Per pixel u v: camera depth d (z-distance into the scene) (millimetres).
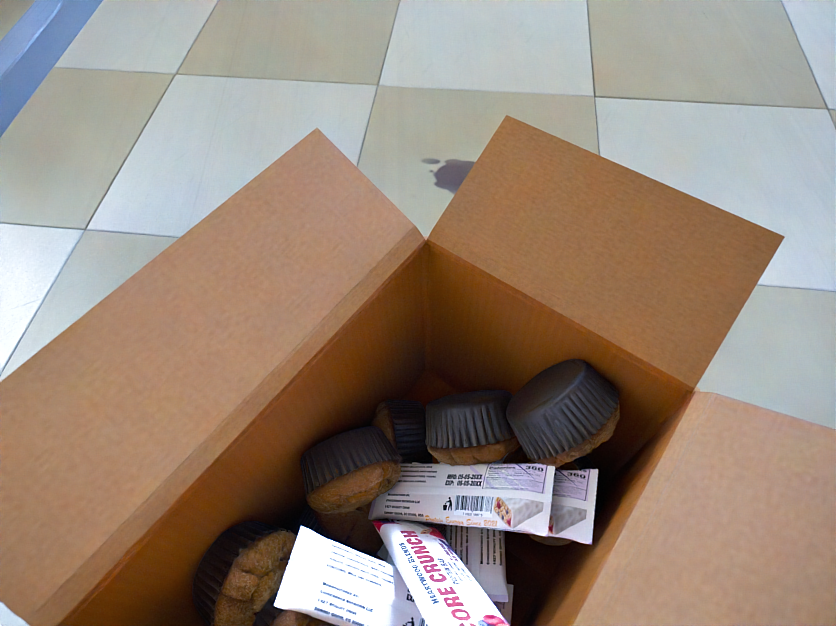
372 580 319
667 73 786
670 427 315
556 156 355
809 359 537
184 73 817
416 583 300
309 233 338
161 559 301
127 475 274
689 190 662
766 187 661
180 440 287
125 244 640
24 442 261
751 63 793
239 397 302
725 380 527
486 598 295
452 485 367
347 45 845
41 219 665
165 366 291
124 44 863
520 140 364
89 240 645
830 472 249
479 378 479
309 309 328
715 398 296
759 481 258
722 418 287
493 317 391
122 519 270
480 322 408
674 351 314
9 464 257
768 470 260
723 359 539
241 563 321
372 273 349
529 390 361
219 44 856
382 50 835
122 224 657
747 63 793
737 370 533
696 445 282
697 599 234
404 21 877
